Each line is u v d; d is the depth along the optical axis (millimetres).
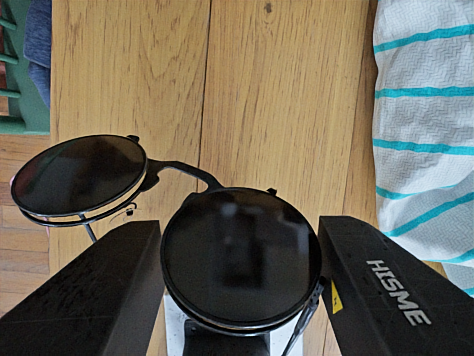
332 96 295
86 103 290
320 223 98
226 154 300
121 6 280
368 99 296
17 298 1088
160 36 284
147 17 282
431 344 57
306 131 298
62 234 306
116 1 279
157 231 97
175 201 304
